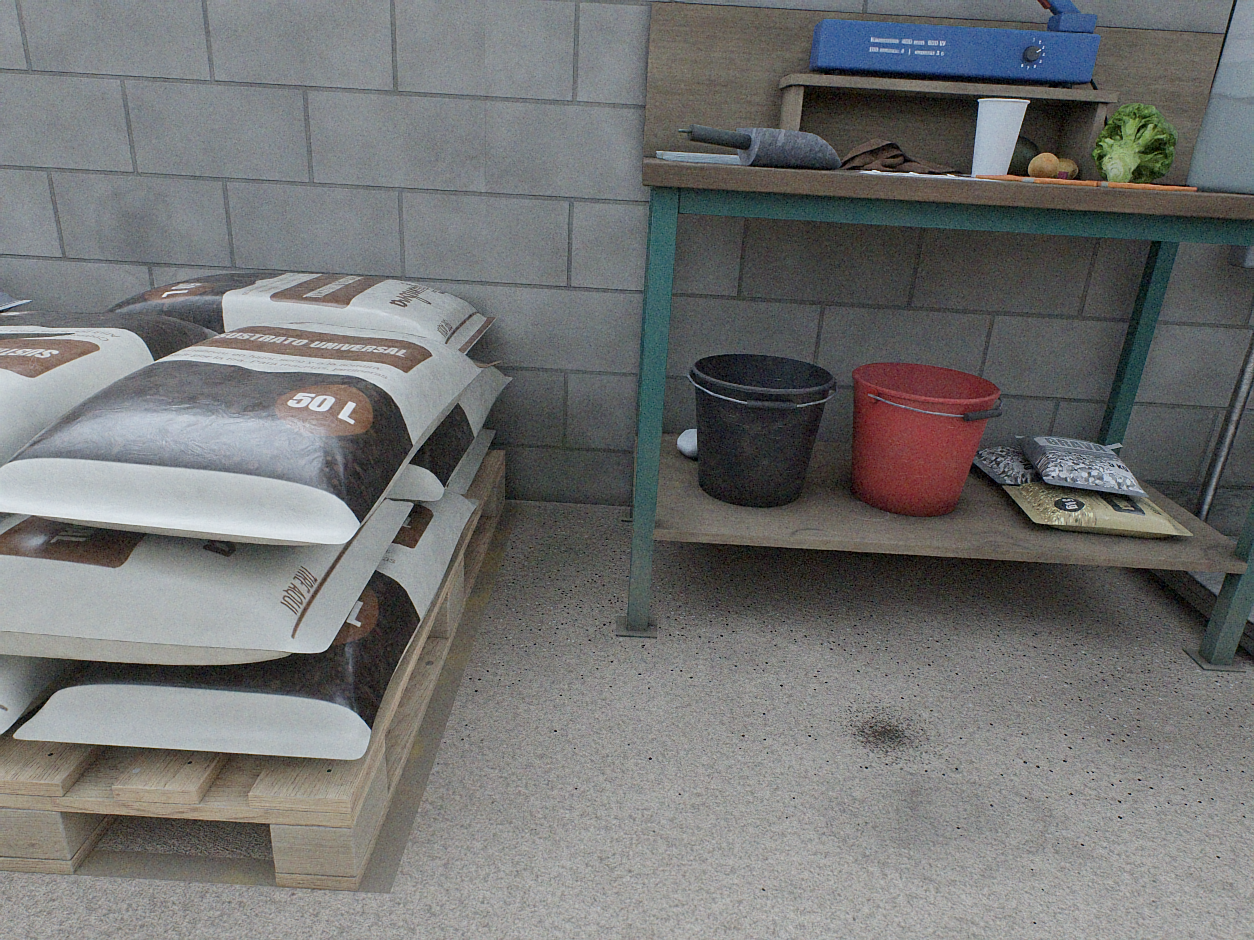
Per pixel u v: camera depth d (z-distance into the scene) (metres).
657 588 1.772
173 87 1.829
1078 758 1.332
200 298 1.603
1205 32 1.746
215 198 1.911
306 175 1.889
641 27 1.766
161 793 0.978
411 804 1.164
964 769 1.293
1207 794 1.270
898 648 1.604
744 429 1.570
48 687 1.065
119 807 0.987
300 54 1.800
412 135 1.853
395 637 1.150
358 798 1.009
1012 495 1.721
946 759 1.313
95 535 0.952
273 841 1.001
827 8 1.746
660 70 1.770
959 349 1.997
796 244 1.918
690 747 1.307
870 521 1.609
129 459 0.896
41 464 0.893
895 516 1.638
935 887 1.080
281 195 1.905
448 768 1.235
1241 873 1.129
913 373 1.775
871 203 1.318
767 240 1.917
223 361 1.123
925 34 1.614
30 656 1.048
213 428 0.934
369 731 1.006
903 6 1.741
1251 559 1.519
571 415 2.079
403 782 1.203
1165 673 1.572
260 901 1.007
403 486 1.333
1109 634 1.694
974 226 1.327
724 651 1.563
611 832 1.137
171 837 1.090
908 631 1.664
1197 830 1.199
